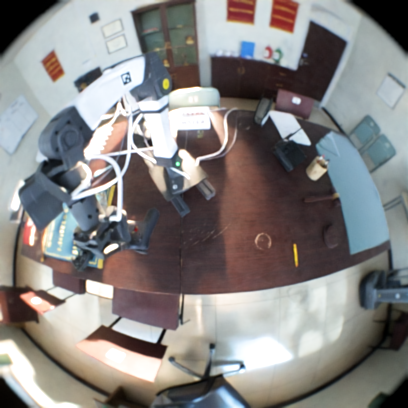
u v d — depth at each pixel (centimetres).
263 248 52.0
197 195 60.5
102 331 47.4
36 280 109.5
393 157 79.8
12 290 59.1
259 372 79.7
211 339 97.8
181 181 56.6
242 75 163.0
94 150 70.6
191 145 70.8
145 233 32.6
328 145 71.8
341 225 52.9
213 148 69.5
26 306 73.3
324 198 55.4
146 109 28.3
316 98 199.2
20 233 137.9
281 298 107.3
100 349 35.0
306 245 51.2
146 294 70.7
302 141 70.6
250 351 90.7
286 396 57.5
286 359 82.1
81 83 129.3
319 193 59.2
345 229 52.1
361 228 51.2
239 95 202.9
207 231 55.2
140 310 67.2
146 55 13.8
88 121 13.1
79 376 61.1
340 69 101.8
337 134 78.4
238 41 121.4
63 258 51.8
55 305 45.8
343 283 103.4
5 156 78.5
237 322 102.6
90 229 19.7
